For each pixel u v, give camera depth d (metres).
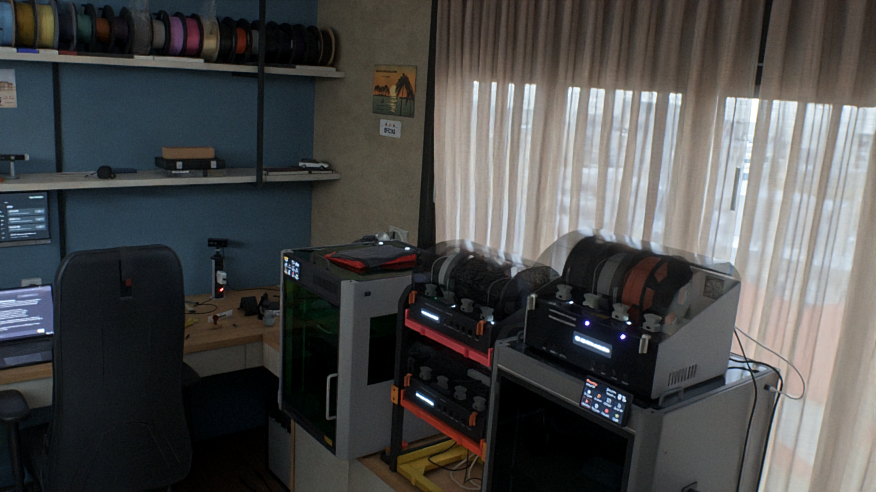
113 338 2.158
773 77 1.695
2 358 2.536
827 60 1.610
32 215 2.945
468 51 2.543
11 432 2.313
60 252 3.050
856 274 1.571
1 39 2.576
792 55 1.703
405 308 2.248
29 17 2.590
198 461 3.462
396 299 2.369
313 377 2.815
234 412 3.744
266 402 3.319
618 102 2.078
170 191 3.299
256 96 3.454
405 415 2.502
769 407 1.731
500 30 2.421
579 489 1.754
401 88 3.042
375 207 3.286
